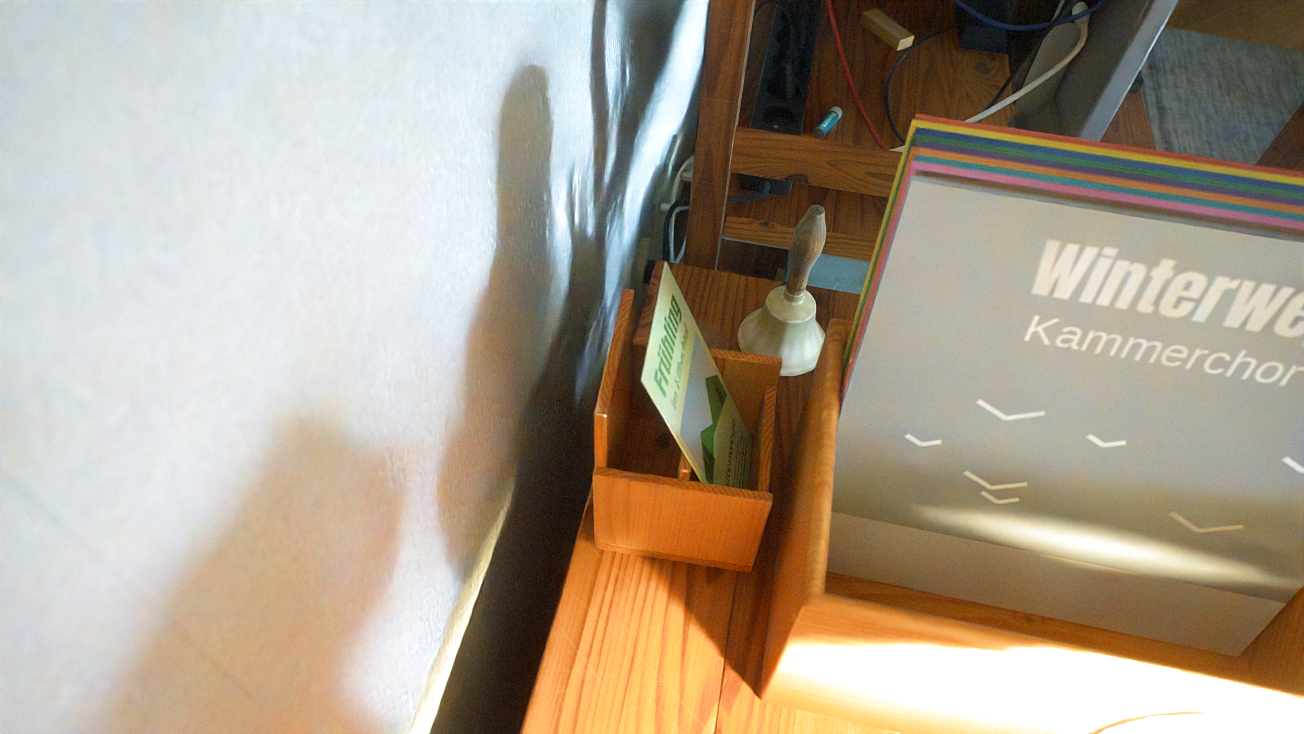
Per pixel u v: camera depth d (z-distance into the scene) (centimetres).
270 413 31.9
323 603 39.7
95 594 24.4
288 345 32.3
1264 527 52.4
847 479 56.5
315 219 32.6
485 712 79.7
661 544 61.9
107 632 25.2
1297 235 41.8
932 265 45.9
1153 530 54.2
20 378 20.5
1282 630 56.7
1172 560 55.4
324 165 32.5
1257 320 44.3
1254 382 46.5
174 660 28.8
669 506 57.3
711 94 71.0
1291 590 55.1
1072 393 49.1
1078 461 52.0
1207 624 58.4
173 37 23.4
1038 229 43.5
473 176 49.2
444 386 50.9
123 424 24.2
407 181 40.3
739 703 57.6
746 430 68.1
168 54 23.3
